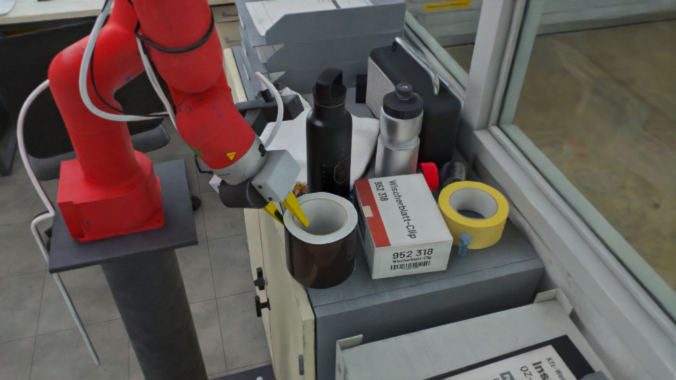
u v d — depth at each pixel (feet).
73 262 2.689
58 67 2.335
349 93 4.193
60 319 6.236
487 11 3.064
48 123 5.353
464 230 2.901
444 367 2.524
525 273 2.872
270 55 4.148
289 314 3.119
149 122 5.943
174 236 2.832
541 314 2.757
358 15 3.882
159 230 2.864
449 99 3.176
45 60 4.917
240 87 4.259
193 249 7.082
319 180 2.911
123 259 2.752
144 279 3.088
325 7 4.323
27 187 7.969
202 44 1.993
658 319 2.324
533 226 2.945
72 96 2.380
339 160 2.828
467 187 3.109
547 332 2.676
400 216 2.824
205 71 2.057
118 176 2.713
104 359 5.855
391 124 2.952
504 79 3.191
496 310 3.029
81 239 2.785
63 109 2.451
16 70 4.849
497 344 2.620
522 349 2.590
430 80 3.335
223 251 7.062
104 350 5.938
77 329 6.137
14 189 7.932
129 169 2.749
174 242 2.800
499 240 3.023
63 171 2.833
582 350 2.601
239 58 4.601
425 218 2.815
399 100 2.932
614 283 2.504
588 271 2.565
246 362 5.850
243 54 4.629
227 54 4.674
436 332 2.668
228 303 6.436
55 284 6.618
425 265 2.799
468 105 3.461
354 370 2.506
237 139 2.271
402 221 2.796
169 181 3.167
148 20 1.944
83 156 2.614
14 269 6.789
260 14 4.205
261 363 5.843
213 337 6.080
